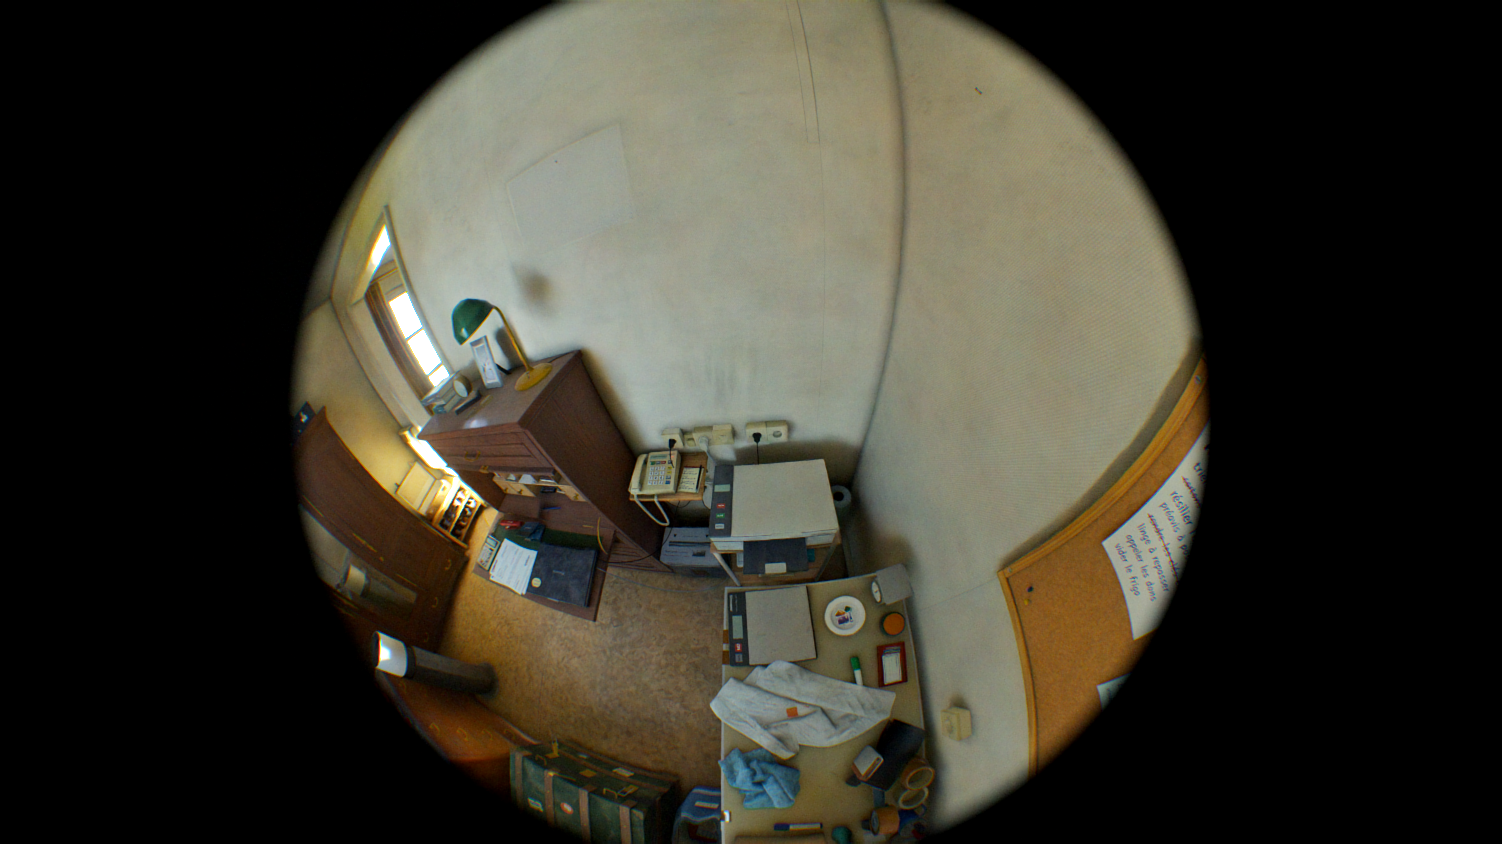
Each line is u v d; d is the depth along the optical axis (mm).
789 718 416
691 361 870
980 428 410
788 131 398
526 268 587
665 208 537
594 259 611
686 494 1021
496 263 546
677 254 629
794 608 668
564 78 191
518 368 793
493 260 536
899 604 635
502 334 733
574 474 741
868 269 649
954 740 167
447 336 683
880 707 392
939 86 157
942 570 505
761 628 631
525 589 715
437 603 829
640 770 453
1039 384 251
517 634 1017
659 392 958
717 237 602
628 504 1061
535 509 1032
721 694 493
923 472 647
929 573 564
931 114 233
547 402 644
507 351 787
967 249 347
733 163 463
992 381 365
